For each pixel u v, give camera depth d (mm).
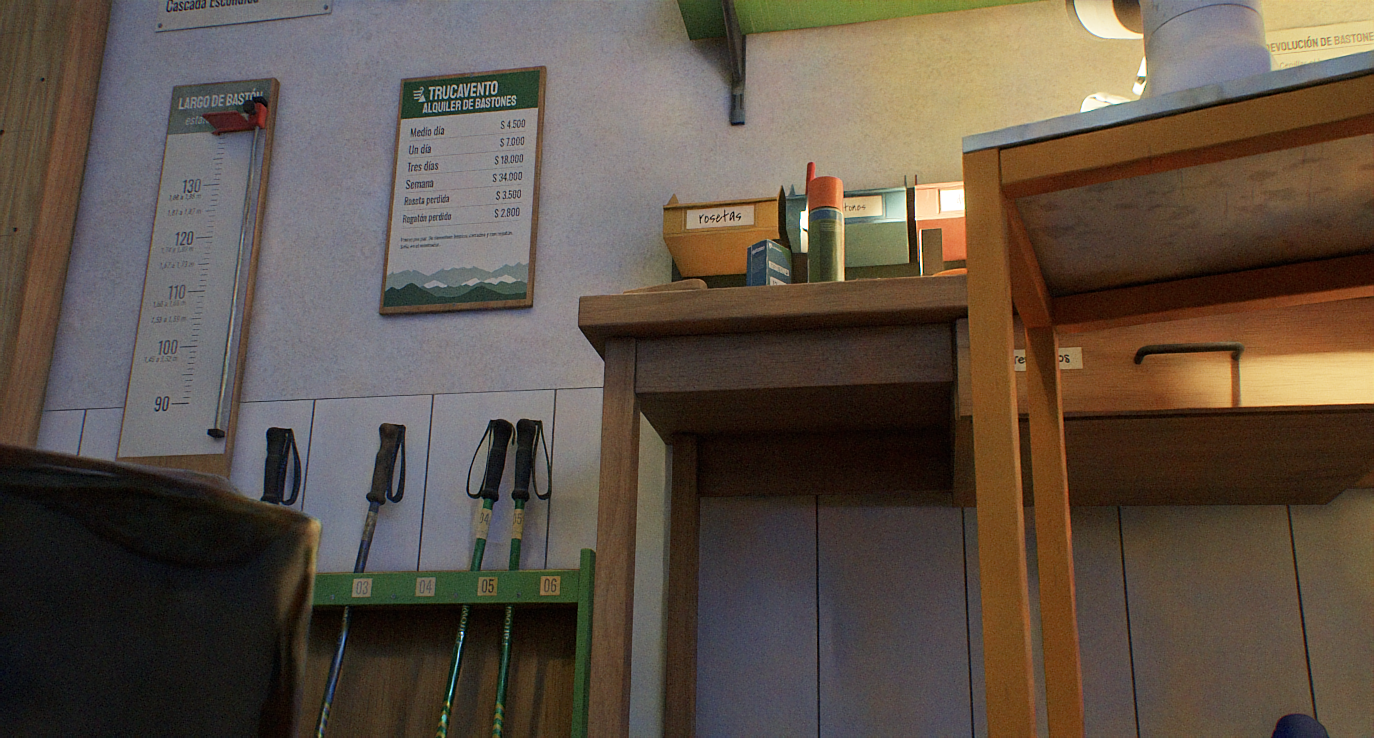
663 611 2048
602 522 1567
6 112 2535
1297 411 1440
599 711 1502
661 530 2087
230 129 2481
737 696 1983
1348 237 1226
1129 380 1457
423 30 2483
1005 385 1020
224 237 2422
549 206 2309
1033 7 2199
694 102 2301
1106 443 1574
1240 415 1452
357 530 2212
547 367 2218
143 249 2483
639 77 2342
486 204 2323
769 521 2049
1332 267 1263
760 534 2047
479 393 2234
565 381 2202
